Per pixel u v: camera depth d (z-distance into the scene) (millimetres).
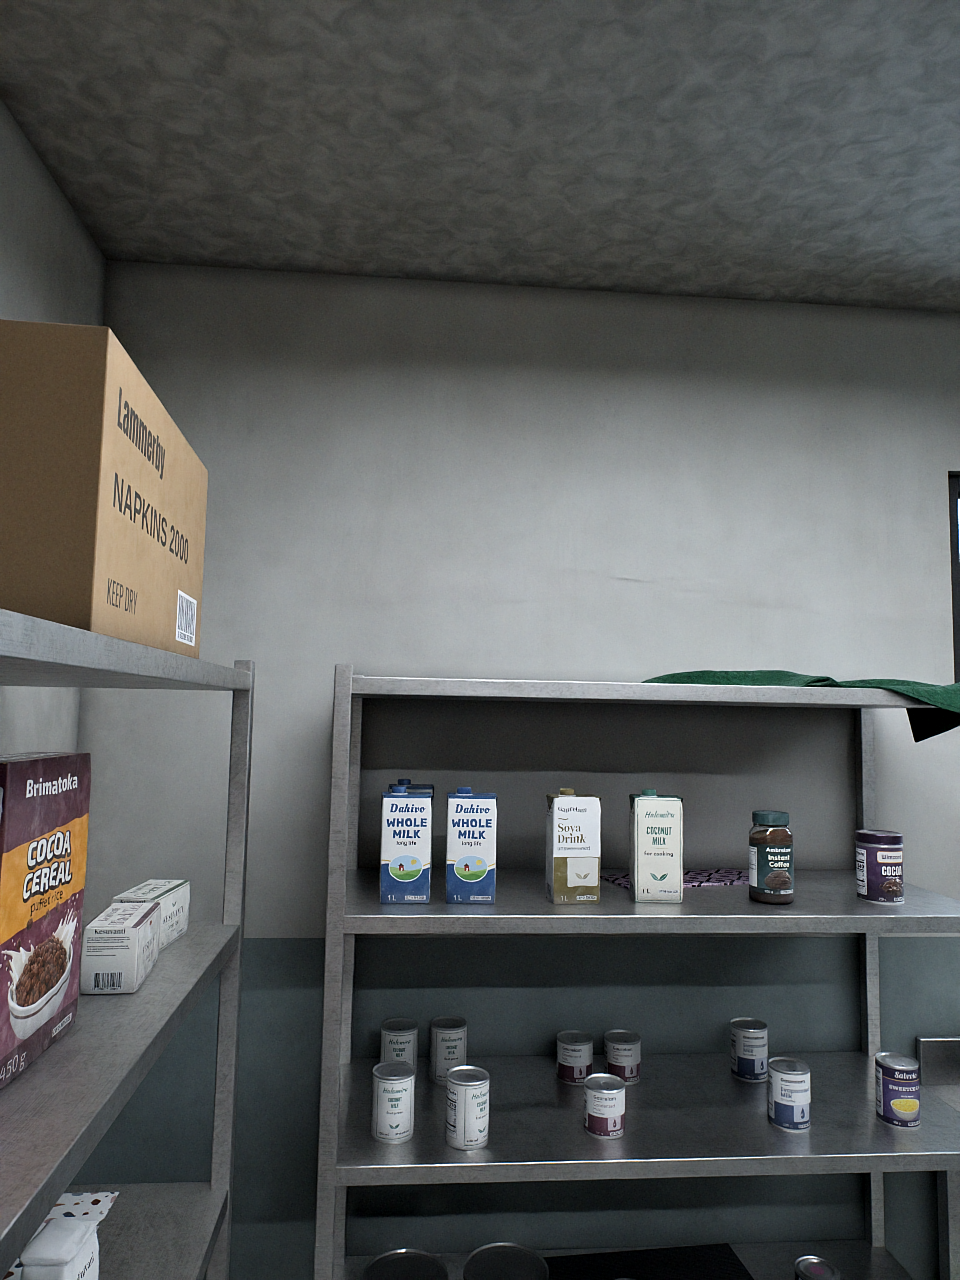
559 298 2041
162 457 1030
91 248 1862
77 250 1785
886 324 2107
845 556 2045
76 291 1786
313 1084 1837
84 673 776
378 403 1981
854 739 2007
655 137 1505
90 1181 1783
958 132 1477
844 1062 1874
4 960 763
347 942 1838
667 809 1598
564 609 1975
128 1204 1286
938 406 2100
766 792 1978
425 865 1545
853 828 1988
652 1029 1908
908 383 2098
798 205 1696
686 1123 1578
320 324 1986
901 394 2094
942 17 1236
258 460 1945
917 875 1991
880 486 2068
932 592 2056
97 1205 1281
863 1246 1877
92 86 1408
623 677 1973
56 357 808
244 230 1823
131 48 1325
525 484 1994
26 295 1556
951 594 2059
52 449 800
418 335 2003
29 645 569
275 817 1879
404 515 1963
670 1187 1881
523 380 2015
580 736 1952
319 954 1862
